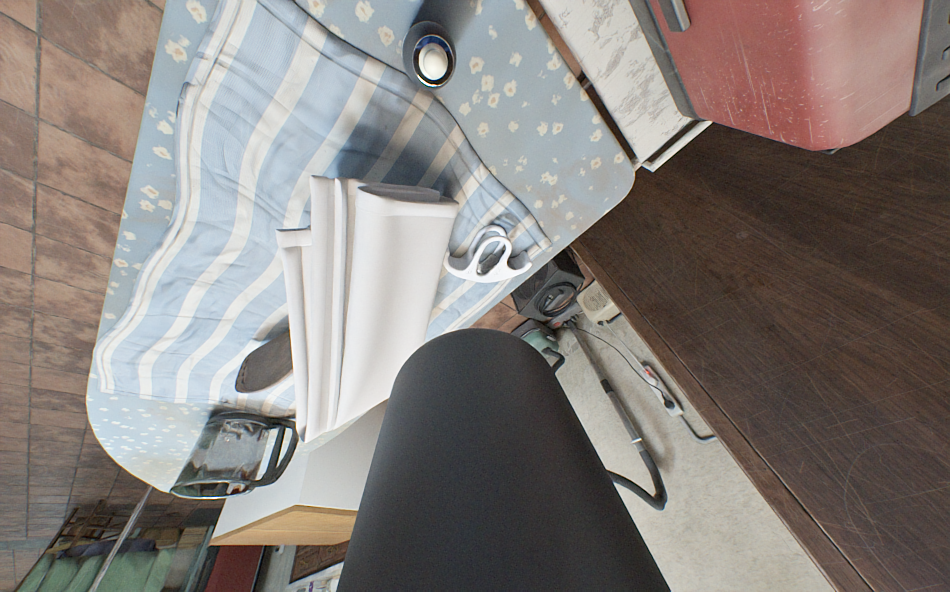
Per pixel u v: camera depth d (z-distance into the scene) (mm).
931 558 233
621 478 1063
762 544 977
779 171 425
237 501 1455
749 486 1052
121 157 947
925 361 273
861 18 126
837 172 377
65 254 1128
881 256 319
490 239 291
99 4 723
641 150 297
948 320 273
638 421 1391
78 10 725
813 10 126
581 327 1837
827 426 298
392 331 269
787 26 135
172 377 397
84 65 791
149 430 479
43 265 1144
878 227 330
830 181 378
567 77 229
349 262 223
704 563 1052
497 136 251
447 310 390
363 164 249
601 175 291
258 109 212
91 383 382
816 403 310
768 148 449
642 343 1528
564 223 324
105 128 888
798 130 174
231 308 332
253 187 248
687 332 425
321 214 191
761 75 166
